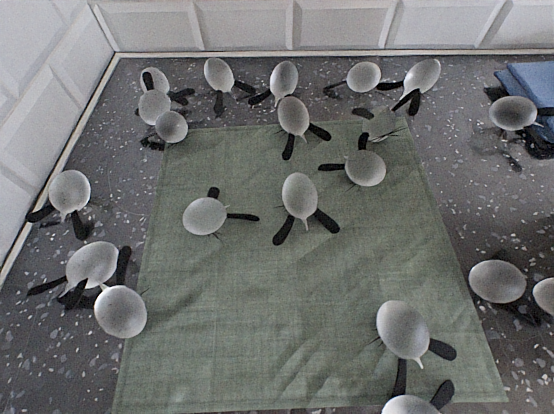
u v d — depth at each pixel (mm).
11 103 316
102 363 262
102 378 256
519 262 292
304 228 320
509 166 351
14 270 310
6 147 309
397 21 431
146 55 494
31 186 346
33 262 314
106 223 335
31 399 250
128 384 252
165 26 453
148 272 302
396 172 352
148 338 270
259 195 344
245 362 257
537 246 300
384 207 329
